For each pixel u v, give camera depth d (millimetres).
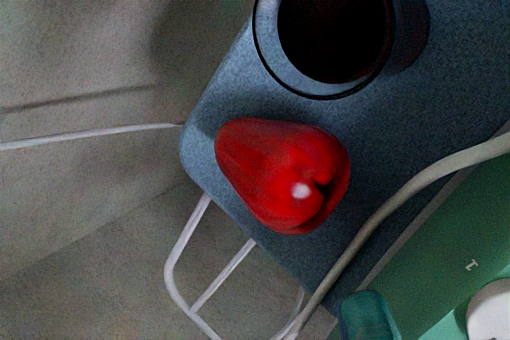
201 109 307
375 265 269
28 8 348
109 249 824
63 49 423
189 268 895
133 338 719
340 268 277
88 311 710
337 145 236
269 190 224
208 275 907
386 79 241
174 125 502
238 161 242
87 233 819
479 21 208
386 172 255
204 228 999
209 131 308
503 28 203
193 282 874
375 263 274
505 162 184
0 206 522
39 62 408
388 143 250
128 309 755
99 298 739
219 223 1035
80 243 798
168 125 494
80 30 423
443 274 186
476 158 173
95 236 828
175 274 865
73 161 595
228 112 296
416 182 211
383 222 265
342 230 279
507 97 212
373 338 100
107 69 508
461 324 177
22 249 649
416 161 245
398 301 209
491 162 199
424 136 239
